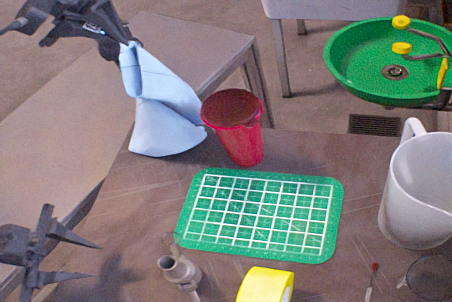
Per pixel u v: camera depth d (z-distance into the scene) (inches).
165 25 43.88
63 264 64.11
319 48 83.15
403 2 52.16
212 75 38.19
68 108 38.78
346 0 53.66
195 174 30.61
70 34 22.30
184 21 43.75
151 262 27.10
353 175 28.50
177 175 30.81
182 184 30.29
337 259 25.28
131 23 45.18
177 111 30.07
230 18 93.39
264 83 46.75
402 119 70.02
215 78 38.91
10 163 35.98
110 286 26.50
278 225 27.16
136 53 25.16
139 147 31.64
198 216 28.47
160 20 44.59
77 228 67.64
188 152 31.86
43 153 35.99
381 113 71.44
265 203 28.25
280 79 72.56
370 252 25.17
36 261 22.81
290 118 73.91
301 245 26.11
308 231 26.58
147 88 23.71
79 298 26.28
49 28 104.13
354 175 28.49
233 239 27.09
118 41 23.20
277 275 21.42
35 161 35.60
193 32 42.35
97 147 35.35
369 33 39.58
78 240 23.89
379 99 34.10
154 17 45.12
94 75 40.94
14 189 34.18
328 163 29.38
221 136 26.16
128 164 32.11
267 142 31.25
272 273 21.64
